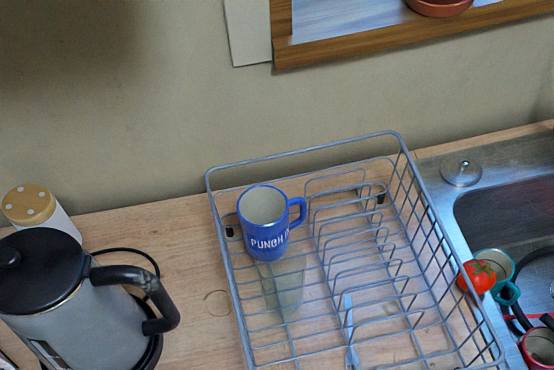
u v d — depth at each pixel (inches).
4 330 29.89
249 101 29.67
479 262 28.95
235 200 33.95
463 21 27.46
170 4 24.18
